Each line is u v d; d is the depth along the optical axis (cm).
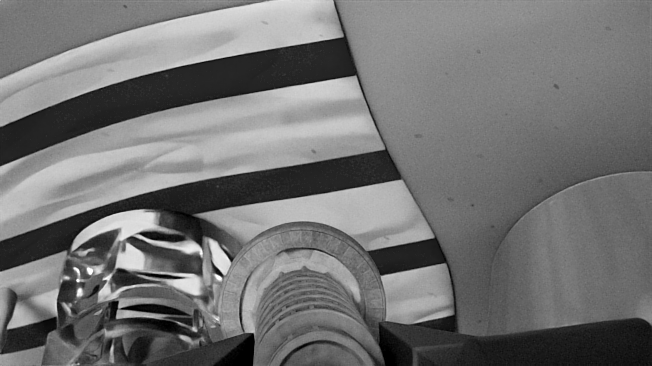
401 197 32.4
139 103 29.3
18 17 27.1
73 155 30.7
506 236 33.6
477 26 27.8
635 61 28.8
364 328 14.8
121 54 28.0
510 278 31.7
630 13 27.6
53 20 27.2
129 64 28.2
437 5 27.3
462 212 33.2
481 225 33.7
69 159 30.8
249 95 29.2
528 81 29.3
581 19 27.7
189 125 30.0
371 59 28.6
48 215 32.6
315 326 14.7
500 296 32.0
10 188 31.6
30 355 38.1
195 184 31.8
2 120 29.5
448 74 29.0
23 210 32.4
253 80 28.8
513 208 33.1
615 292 27.3
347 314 14.9
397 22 27.7
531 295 29.8
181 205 32.4
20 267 34.4
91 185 31.7
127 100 29.2
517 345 10.0
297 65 28.5
